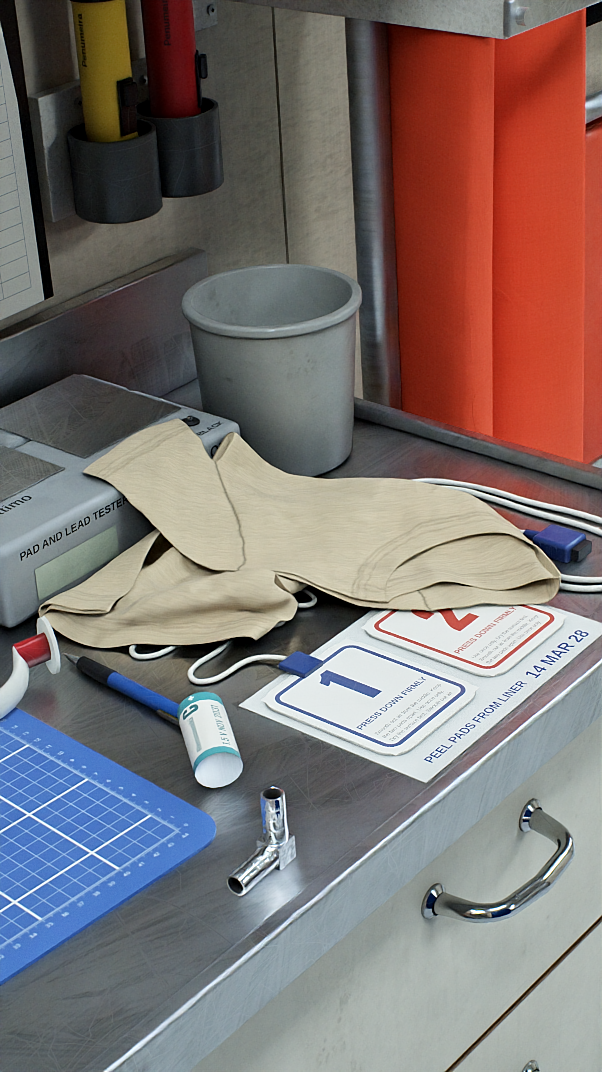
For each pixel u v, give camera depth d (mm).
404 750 1014
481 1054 1146
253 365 1260
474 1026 1128
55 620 1146
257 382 1266
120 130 1286
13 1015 854
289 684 1077
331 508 1213
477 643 1105
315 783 998
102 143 1275
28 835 967
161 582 1163
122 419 1269
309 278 1340
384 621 1132
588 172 1767
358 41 1312
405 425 1364
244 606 1118
